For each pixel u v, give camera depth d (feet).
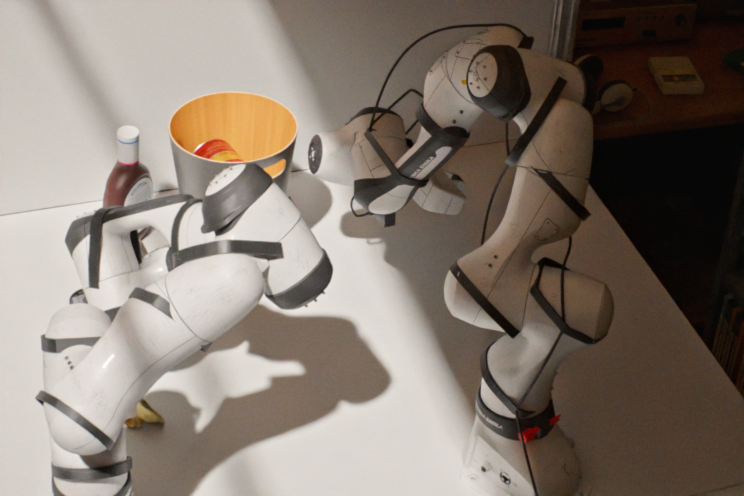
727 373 12.706
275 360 9.209
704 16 13.011
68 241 8.263
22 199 10.125
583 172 7.871
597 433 8.875
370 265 9.952
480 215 10.429
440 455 8.676
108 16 9.558
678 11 12.562
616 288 9.908
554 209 7.822
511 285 7.863
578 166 7.841
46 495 7.890
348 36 10.208
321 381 9.092
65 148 10.009
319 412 8.890
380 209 9.023
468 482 8.490
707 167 14.698
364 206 9.035
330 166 9.197
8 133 9.805
